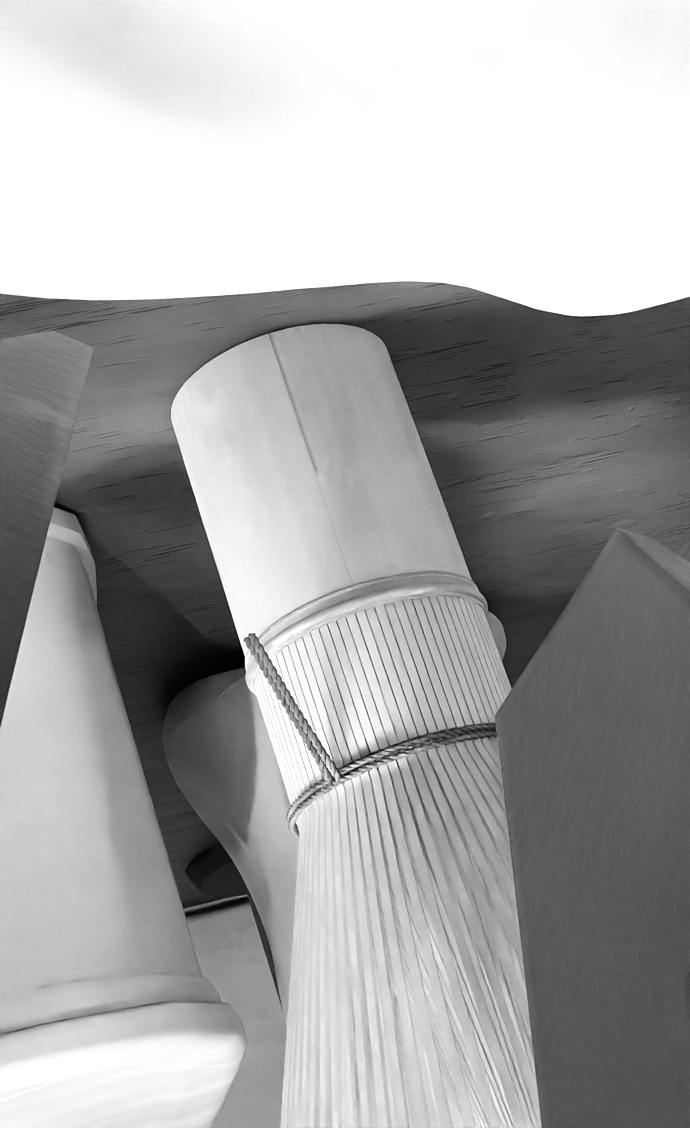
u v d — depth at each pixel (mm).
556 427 260
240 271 117
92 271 113
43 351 60
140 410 221
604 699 67
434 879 193
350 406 211
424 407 243
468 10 106
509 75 109
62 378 58
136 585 265
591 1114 61
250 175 102
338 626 201
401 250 120
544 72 110
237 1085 417
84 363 61
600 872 65
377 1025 178
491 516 282
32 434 50
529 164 113
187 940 219
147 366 212
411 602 202
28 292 116
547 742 71
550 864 68
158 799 355
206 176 100
